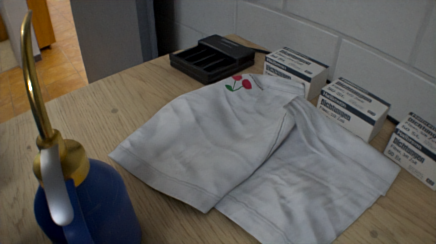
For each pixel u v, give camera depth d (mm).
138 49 728
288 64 407
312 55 492
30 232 242
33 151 331
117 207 193
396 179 295
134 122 376
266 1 520
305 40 490
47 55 2613
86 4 1051
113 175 208
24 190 282
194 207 277
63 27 3234
